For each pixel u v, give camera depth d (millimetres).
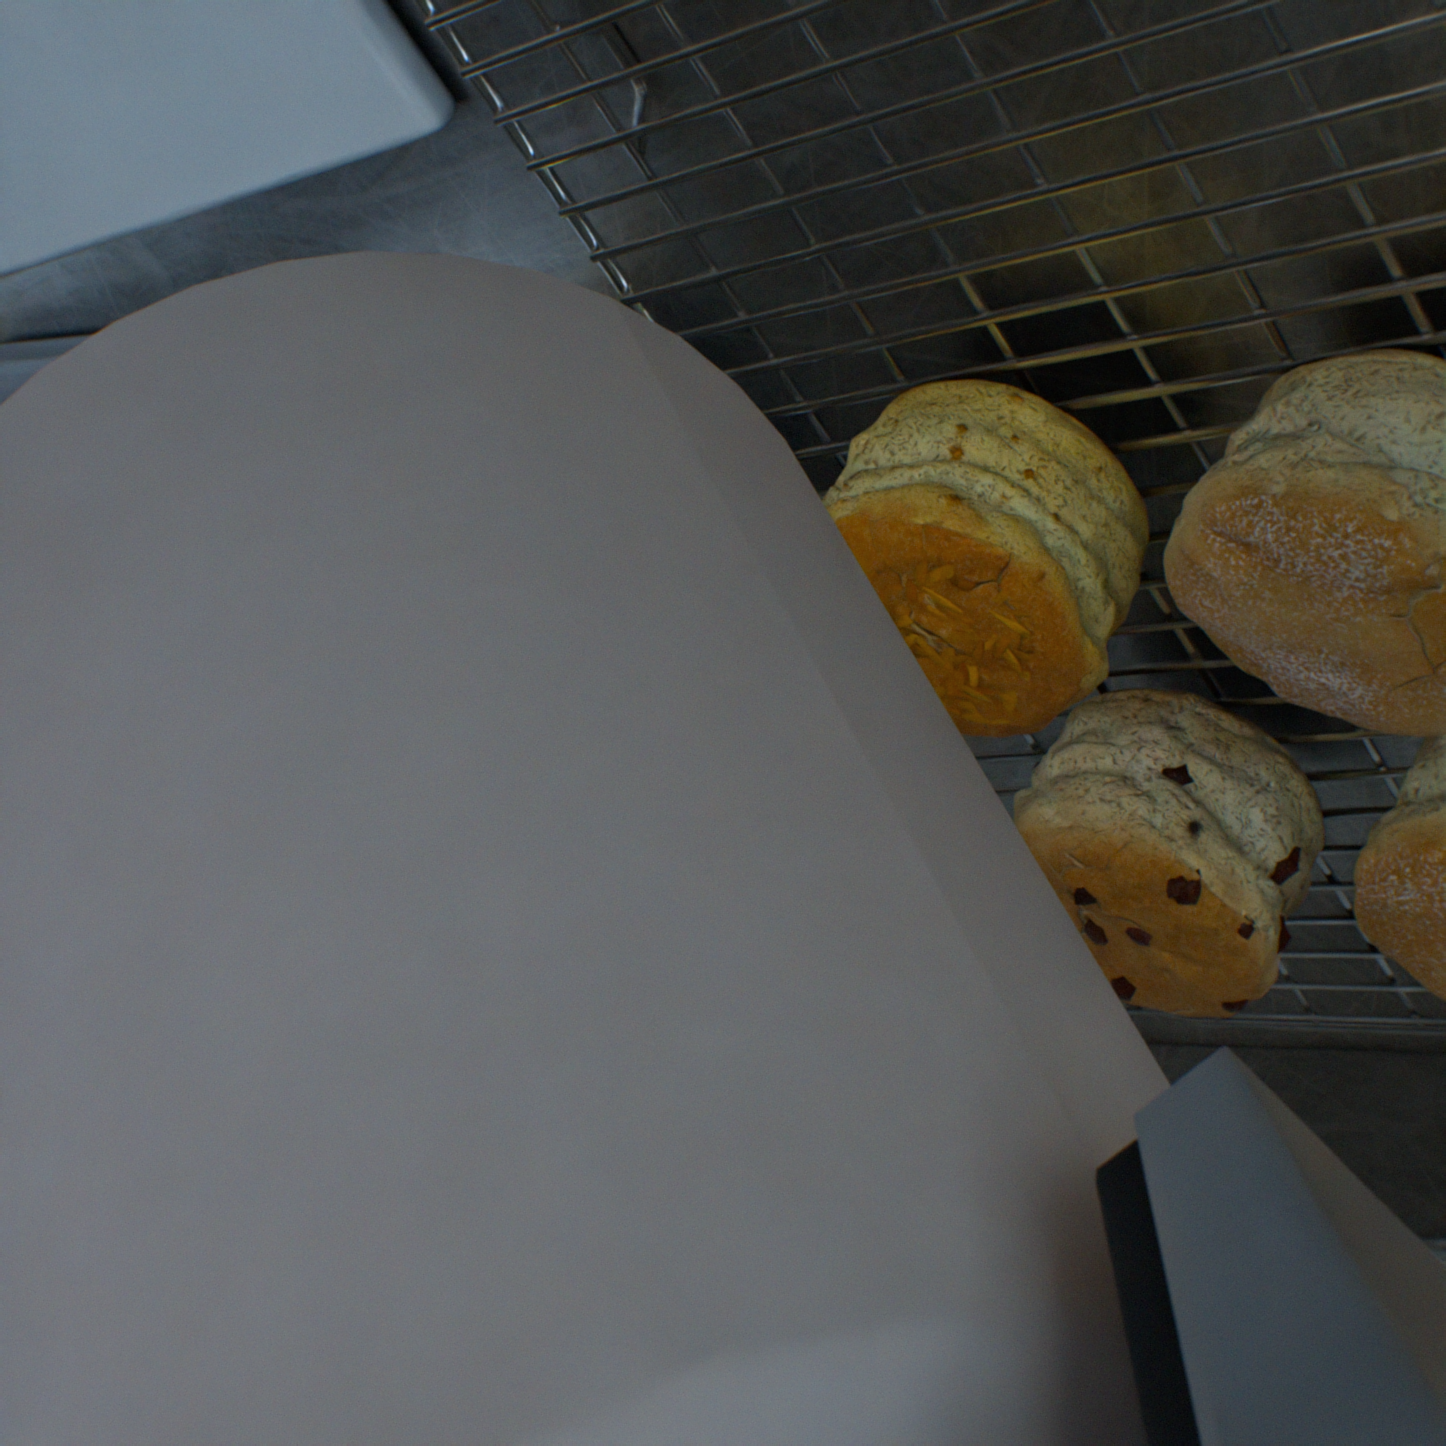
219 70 573
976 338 537
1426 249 462
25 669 104
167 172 611
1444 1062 647
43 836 95
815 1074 74
